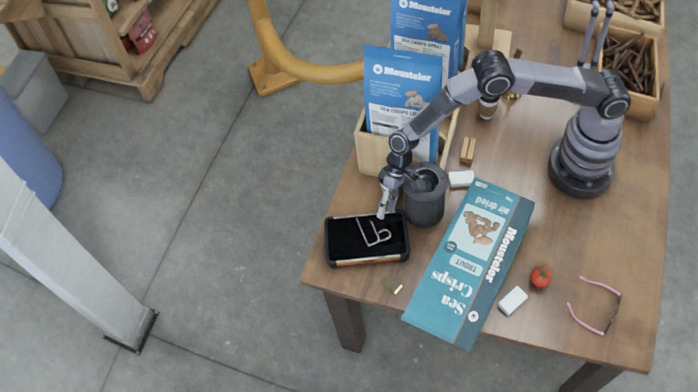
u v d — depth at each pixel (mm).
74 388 2131
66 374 2165
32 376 2163
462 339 1380
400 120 1485
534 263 1521
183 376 2143
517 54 1692
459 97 1270
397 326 2191
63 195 2653
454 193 1658
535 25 1994
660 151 1670
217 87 2921
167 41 2953
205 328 2245
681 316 2074
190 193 2592
